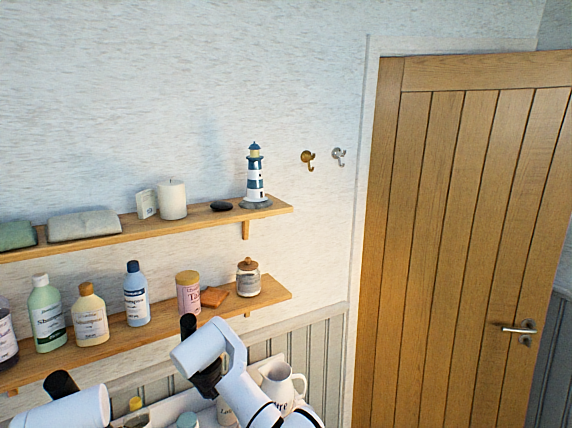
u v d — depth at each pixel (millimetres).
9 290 1037
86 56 973
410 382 1871
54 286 1084
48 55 940
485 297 1706
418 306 1742
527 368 1800
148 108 1069
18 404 1133
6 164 958
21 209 997
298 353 1605
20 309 1062
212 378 903
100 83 1001
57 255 1065
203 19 1078
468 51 1591
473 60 1417
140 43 1020
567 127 1471
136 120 1063
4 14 890
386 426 1960
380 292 1734
